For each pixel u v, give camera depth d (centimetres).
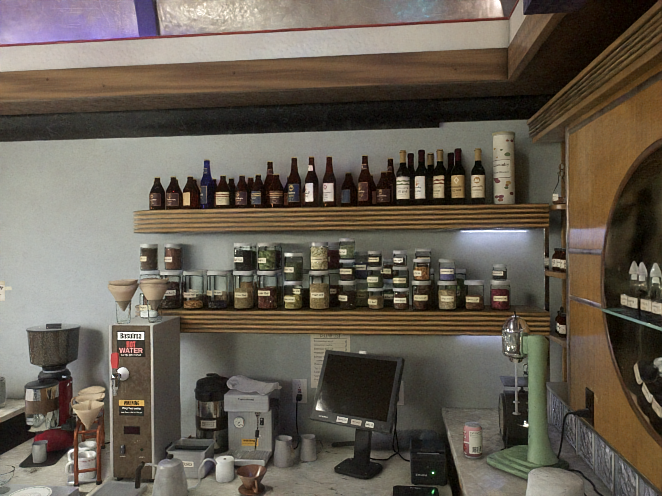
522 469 180.4
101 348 277.9
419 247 259.6
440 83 218.6
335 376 236.4
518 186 254.3
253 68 225.3
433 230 258.8
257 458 233.9
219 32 235.1
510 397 209.3
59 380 256.4
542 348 182.2
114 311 277.0
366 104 247.5
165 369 230.7
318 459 243.0
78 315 279.2
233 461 223.8
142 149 274.8
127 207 275.9
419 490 207.8
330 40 222.4
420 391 259.9
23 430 283.0
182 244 272.7
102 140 277.2
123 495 204.6
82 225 278.7
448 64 216.4
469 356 257.2
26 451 255.6
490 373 256.2
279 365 267.5
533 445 183.1
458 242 257.5
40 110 258.8
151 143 274.3
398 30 219.3
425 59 217.4
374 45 220.4
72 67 235.1
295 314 242.3
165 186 273.6
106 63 233.3
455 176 237.3
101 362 277.9
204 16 234.2
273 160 267.3
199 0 232.1
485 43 215.5
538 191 253.3
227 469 220.8
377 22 227.5
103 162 277.2
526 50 183.7
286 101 246.5
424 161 241.3
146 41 231.2
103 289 277.6
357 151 262.6
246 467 215.5
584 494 166.7
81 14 238.9
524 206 229.9
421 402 259.8
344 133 263.3
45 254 281.0
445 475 214.2
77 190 278.9
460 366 257.7
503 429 206.5
